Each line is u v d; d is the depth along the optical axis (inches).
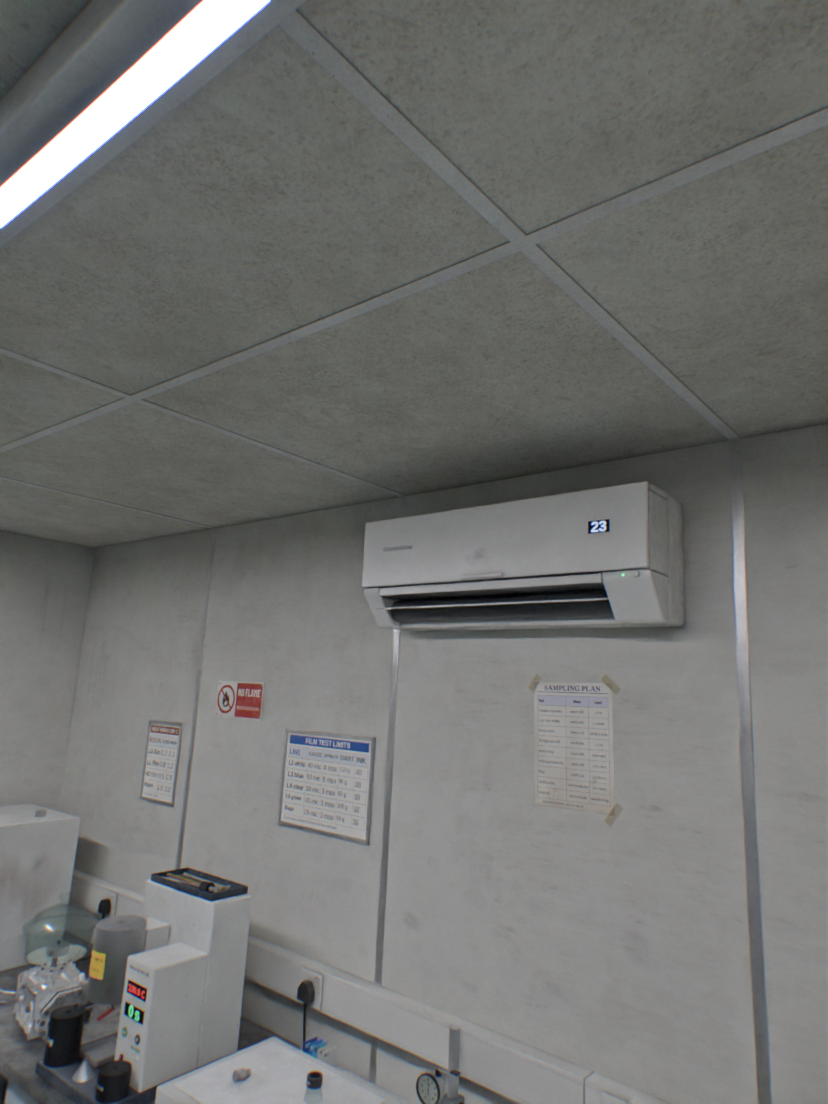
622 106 30.11
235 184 35.81
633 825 65.66
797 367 51.77
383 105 30.50
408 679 84.74
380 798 84.33
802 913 56.67
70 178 33.45
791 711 59.35
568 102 30.02
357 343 51.18
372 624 89.82
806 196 34.87
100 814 120.50
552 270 41.30
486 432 67.04
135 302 47.39
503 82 29.21
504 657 77.06
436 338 49.88
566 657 72.55
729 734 61.94
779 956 57.16
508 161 33.34
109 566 133.08
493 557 70.04
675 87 29.14
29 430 73.29
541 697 73.49
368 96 30.10
